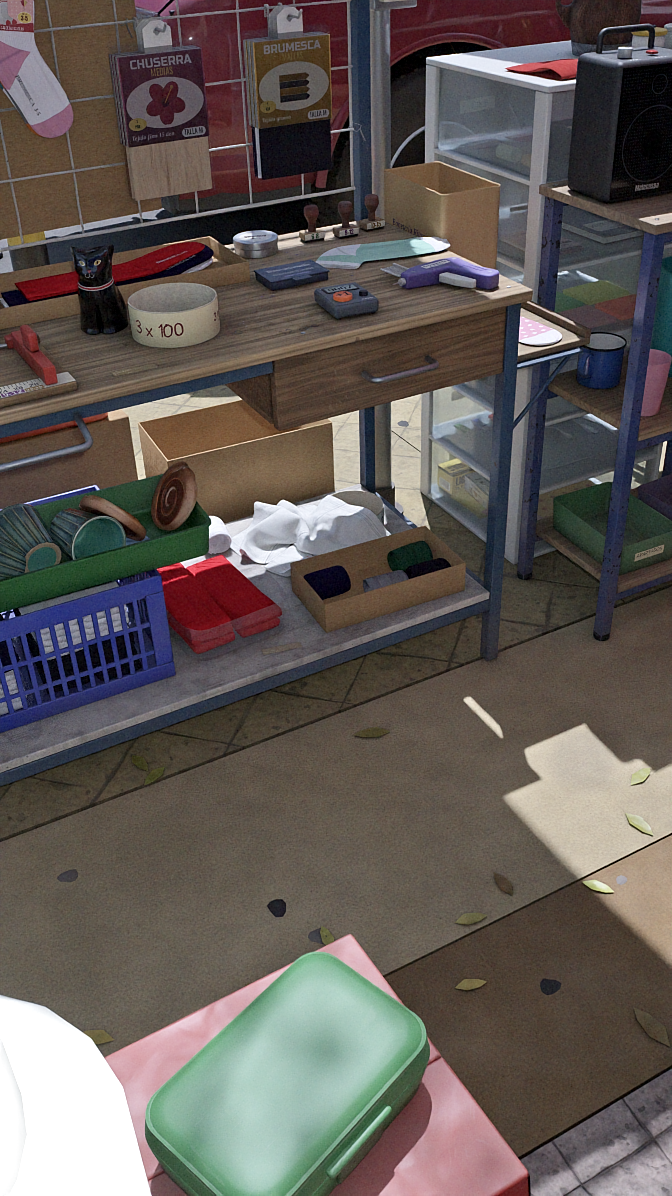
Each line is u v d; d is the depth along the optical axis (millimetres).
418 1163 844
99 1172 97
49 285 1628
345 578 1957
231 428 2385
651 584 2100
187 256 1717
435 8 3160
